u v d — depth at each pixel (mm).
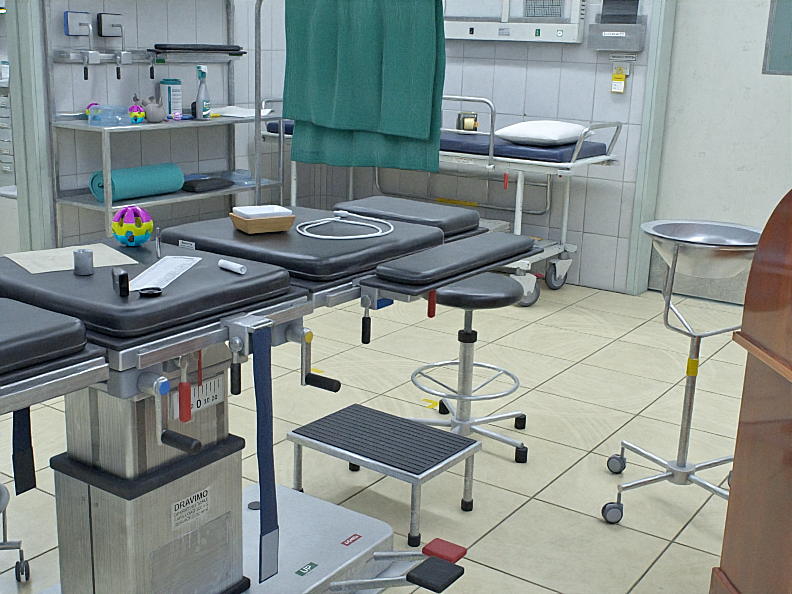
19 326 1467
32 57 4425
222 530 2050
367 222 2392
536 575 2445
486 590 2369
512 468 3056
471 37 5412
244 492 2601
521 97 5404
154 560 1897
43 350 1445
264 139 5623
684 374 4000
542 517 2746
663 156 5182
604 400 3672
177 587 1965
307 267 1992
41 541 2524
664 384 3870
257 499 2564
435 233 2315
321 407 3505
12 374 1404
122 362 1568
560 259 5279
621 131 5118
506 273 5648
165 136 5173
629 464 3115
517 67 5383
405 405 3551
